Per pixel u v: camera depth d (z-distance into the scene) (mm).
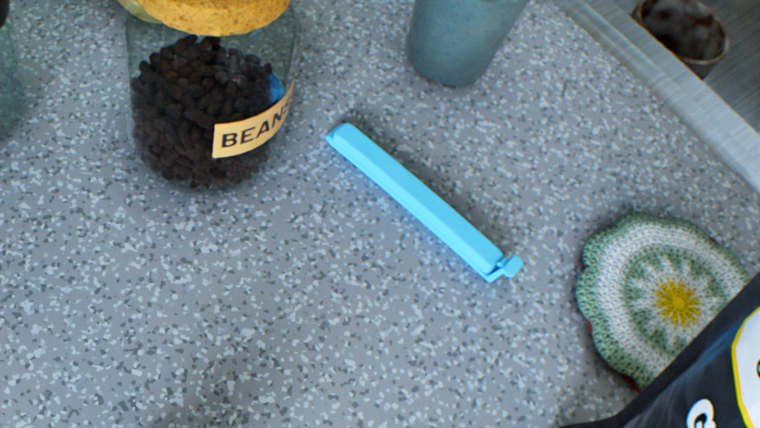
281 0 274
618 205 357
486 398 328
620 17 401
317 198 373
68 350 355
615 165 366
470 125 382
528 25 406
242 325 352
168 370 347
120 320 359
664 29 540
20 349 358
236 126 323
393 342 342
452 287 349
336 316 349
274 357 345
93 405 345
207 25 276
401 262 356
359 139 373
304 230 367
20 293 368
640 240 338
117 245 373
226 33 279
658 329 321
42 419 345
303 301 354
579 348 332
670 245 336
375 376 337
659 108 377
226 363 346
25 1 442
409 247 359
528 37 402
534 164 370
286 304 354
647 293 329
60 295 366
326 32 413
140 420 340
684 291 326
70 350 355
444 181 371
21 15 438
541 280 346
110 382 348
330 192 374
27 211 385
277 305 354
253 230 370
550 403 324
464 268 352
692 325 320
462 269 352
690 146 367
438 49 369
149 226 375
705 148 366
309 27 416
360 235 364
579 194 362
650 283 330
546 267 348
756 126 560
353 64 403
